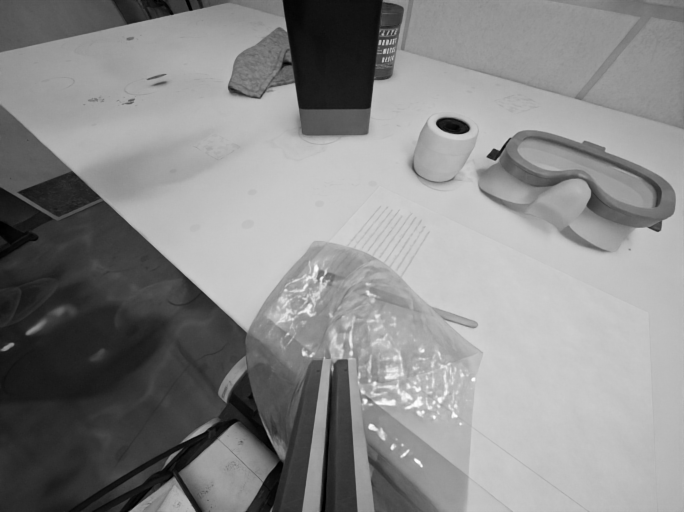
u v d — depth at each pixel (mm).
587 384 174
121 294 1133
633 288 220
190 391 923
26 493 757
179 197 269
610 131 374
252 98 402
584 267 232
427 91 435
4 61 456
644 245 249
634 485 144
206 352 1002
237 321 194
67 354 983
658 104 387
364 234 246
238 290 209
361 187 287
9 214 1384
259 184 285
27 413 871
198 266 221
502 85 458
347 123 329
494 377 175
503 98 427
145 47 515
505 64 465
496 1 416
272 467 357
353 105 309
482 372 177
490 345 188
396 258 231
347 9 230
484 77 476
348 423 57
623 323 201
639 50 363
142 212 255
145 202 263
